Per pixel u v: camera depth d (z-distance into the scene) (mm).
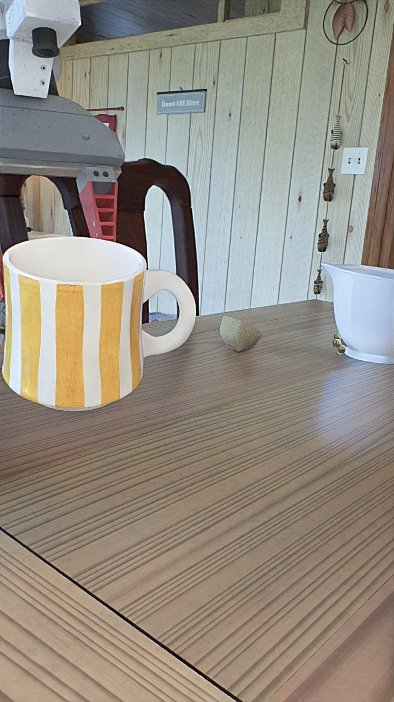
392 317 780
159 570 329
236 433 532
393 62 2581
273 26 2839
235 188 3131
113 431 517
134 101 3481
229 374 714
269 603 308
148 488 420
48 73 402
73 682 249
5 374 371
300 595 316
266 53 2906
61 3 361
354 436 545
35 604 294
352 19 2598
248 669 263
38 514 377
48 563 330
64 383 349
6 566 322
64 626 281
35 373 350
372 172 2664
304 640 283
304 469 469
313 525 387
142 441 500
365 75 2621
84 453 469
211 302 3340
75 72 3753
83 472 437
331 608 307
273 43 2875
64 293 325
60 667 257
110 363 355
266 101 2943
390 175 2802
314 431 551
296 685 256
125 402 592
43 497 398
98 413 557
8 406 558
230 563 340
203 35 3093
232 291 3238
